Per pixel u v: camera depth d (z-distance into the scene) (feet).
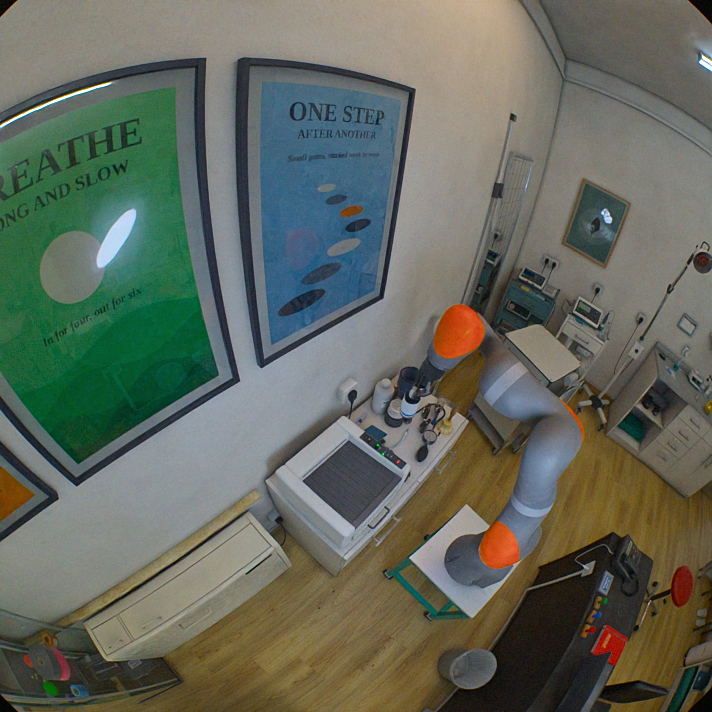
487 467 6.798
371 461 3.627
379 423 4.681
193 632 3.069
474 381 8.932
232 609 3.750
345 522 2.901
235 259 1.931
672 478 5.678
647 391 6.521
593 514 5.634
